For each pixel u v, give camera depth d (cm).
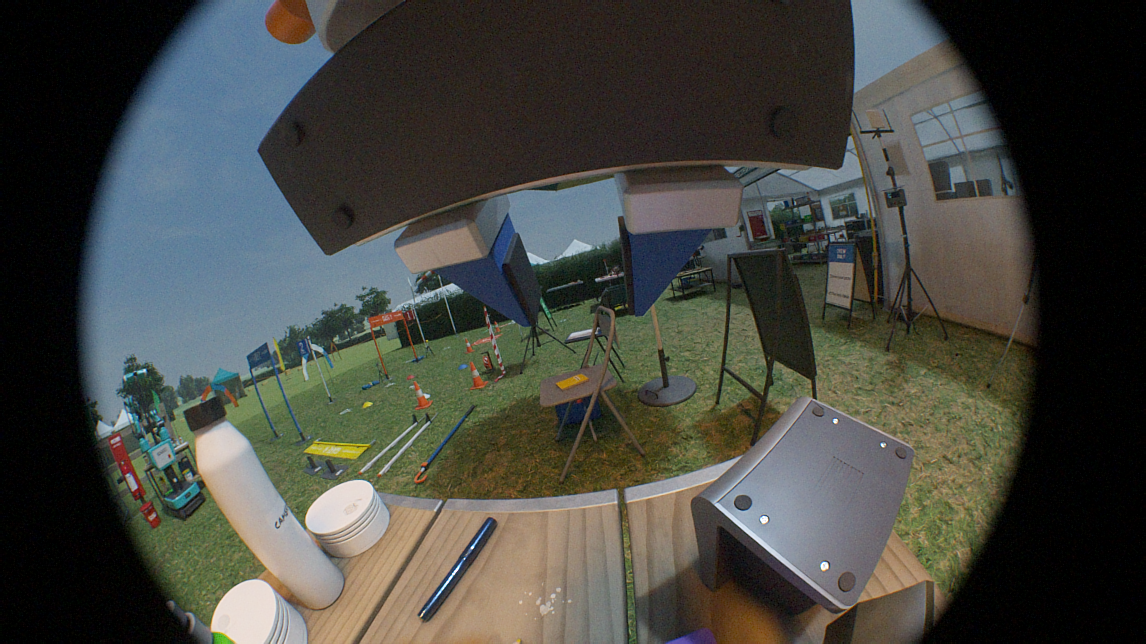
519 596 15.0
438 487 133.1
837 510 6.4
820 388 112.0
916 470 28.3
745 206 664.4
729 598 9.9
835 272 170.0
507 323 922.3
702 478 23.4
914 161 58.6
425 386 378.0
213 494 6.3
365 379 573.1
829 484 8.0
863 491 6.2
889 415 60.3
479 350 556.3
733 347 219.5
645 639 9.1
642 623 10.6
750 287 128.4
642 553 17.2
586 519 23.2
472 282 7.6
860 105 87.0
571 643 10.0
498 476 139.4
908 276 83.6
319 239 5.6
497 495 122.6
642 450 126.1
